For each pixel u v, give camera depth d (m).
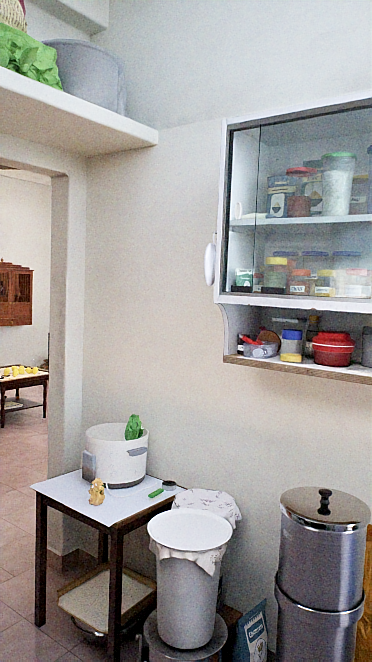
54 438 2.587
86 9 2.253
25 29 1.794
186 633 1.609
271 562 1.965
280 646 1.466
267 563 1.976
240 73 1.943
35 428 5.066
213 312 2.075
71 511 2.027
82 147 2.309
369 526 1.695
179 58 2.118
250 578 2.028
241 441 2.023
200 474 2.158
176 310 2.194
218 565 1.639
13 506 3.333
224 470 2.081
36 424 5.204
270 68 1.865
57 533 2.610
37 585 2.180
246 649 1.833
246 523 2.027
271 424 1.936
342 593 1.360
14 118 1.925
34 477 3.829
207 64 2.033
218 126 2.016
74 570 2.632
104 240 2.447
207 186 2.063
